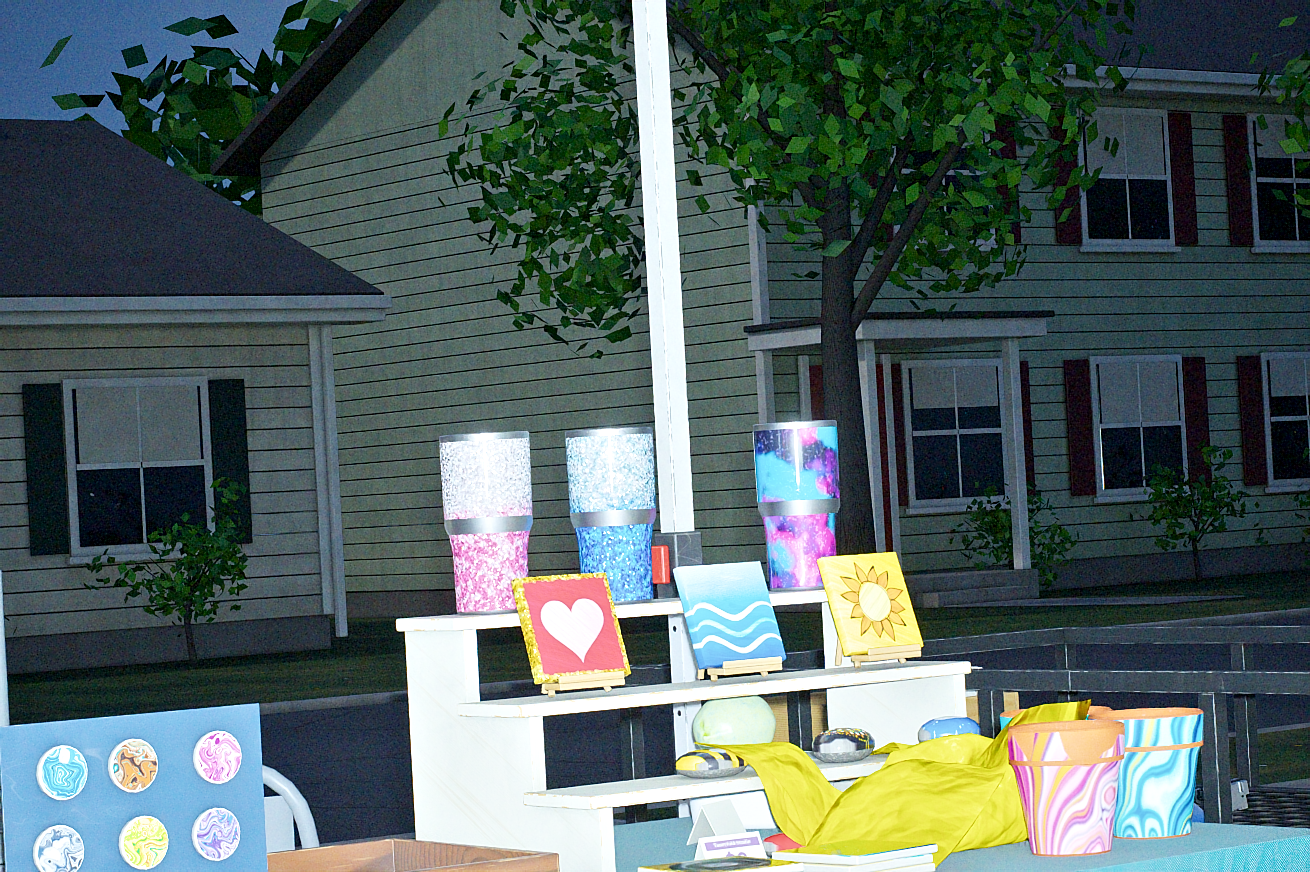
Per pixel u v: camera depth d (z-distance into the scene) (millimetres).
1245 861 3040
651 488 3322
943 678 3416
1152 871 2967
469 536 3213
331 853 3032
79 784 2483
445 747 3194
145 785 2516
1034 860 3011
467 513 3209
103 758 2503
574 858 3035
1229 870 3027
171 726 2539
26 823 2462
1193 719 3135
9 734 2457
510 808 3112
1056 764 3016
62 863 2471
